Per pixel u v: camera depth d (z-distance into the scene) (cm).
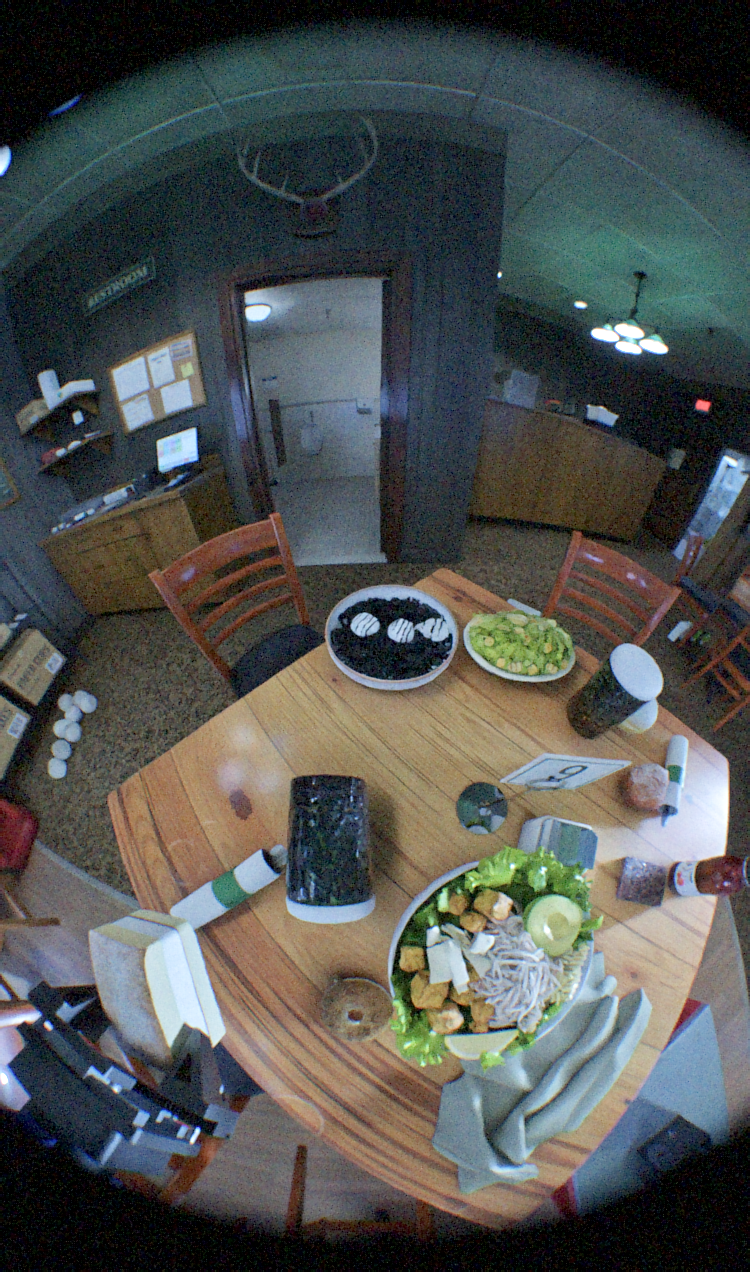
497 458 217.1
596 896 18.2
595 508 248.6
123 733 97.6
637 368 194.3
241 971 13.1
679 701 112.6
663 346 79.0
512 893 16.3
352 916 15.5
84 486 114.1
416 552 199.0
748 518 136.9
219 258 41.1
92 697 102.3
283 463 361.8
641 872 18.1
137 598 146.2
